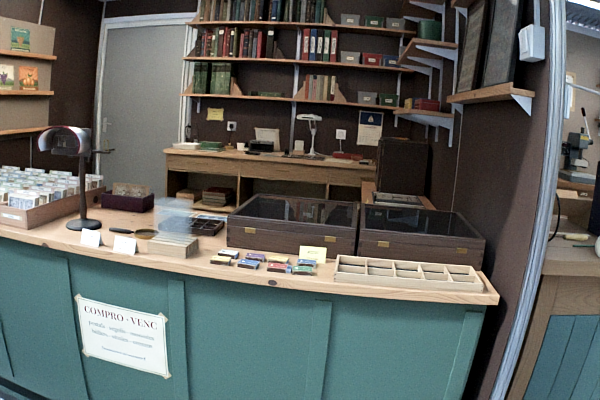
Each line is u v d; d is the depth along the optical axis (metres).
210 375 1.251
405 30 3.462
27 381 1.405
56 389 1.380
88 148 1.271
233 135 4.087
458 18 1.959
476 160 1.594
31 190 1.443
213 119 4.087
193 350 1.244
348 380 1.190
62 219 1.460
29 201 1.326
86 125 4.192
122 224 1.483
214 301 1.204
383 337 1.153
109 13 4.058
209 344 1.232
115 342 1.283
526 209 1.042
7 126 2.971
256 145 3.981
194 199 3.827
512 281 1.079
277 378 1.220
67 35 3.590
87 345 1.306
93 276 1.254
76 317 1.294
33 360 1.373
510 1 1.135
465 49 1.725
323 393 1.209
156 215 1.651
